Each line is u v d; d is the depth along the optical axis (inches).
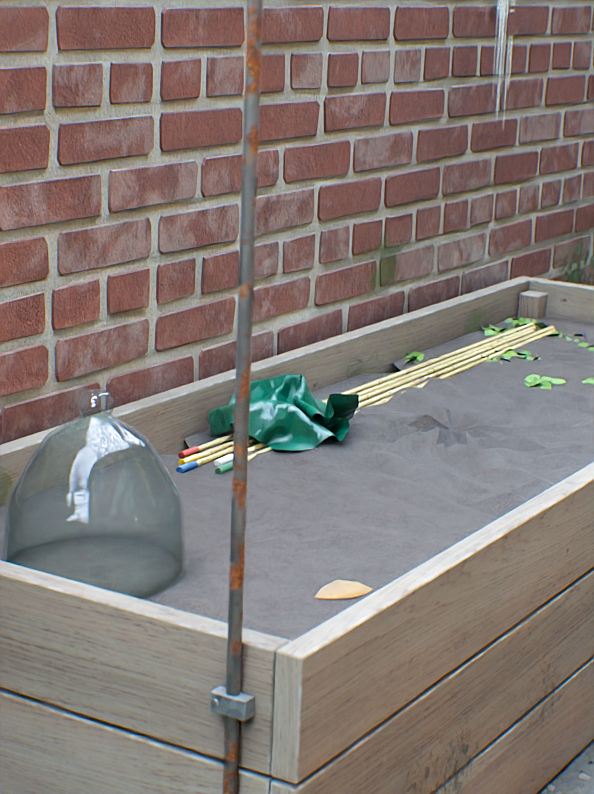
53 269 89.56
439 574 70.86
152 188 95.64
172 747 65.96
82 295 91.80
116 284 94.24
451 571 71.84
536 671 82.56
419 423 101.99
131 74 92.40
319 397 109.82
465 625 74.09
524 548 78.55
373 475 92.77
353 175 115.42
